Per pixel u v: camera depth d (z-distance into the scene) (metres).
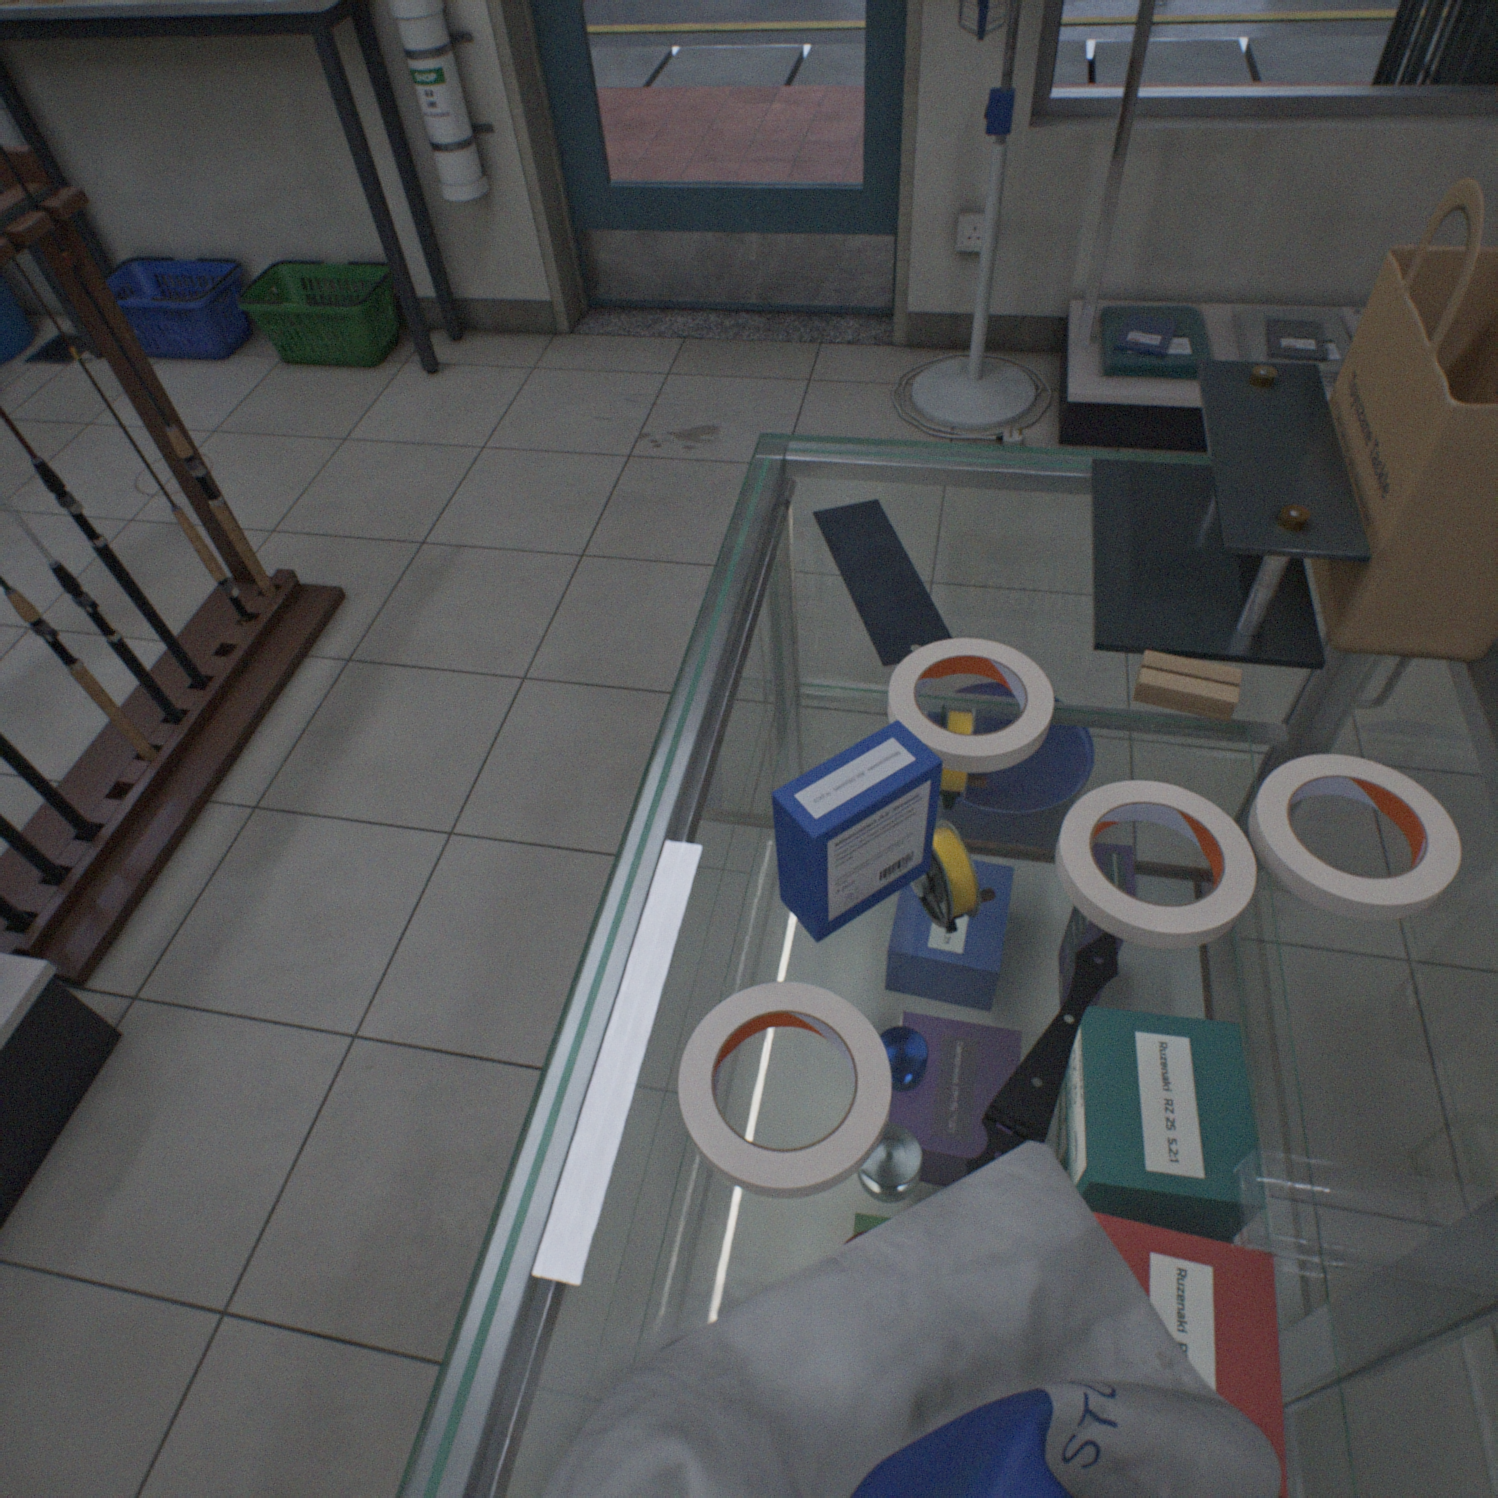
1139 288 2.619
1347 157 2.314
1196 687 0.711
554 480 2.559
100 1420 1.296
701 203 2.836
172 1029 1.645
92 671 2.215
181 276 3.114
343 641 2.222
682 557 2.329
